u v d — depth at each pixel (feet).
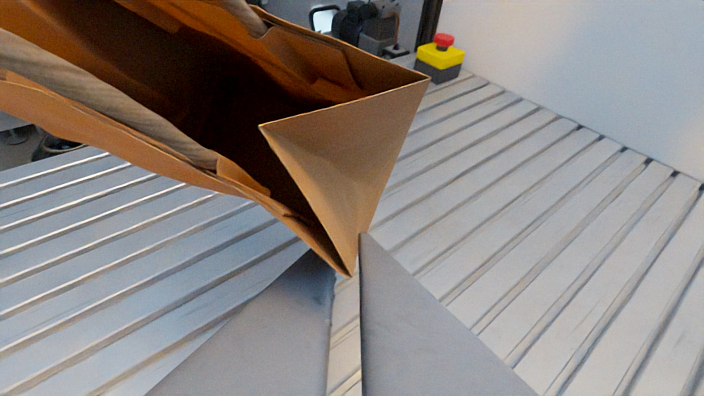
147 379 0.982
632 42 1.844
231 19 0.310
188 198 1.482
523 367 1.087
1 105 0.382
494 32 2.362
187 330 1.087
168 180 1.550
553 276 1.342
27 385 0.971
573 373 1.110
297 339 0.290
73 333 1.055
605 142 2.057
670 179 1.914
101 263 1.230
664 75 1.799
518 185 1.714
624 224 1.580
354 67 0.325
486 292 1.268
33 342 1.058
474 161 1.825
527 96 2.360
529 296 1.270
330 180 0.463
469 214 1.545
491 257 1.406
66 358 1.007
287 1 7.834
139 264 1.239
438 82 2.398
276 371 0.257
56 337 1.043
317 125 0.317
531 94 2.335
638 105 1.927
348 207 0.548
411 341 0.287
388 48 4.839
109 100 0.168
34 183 1.475
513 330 1.172
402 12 5.663
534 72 2.268
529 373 1.075
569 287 1.317
